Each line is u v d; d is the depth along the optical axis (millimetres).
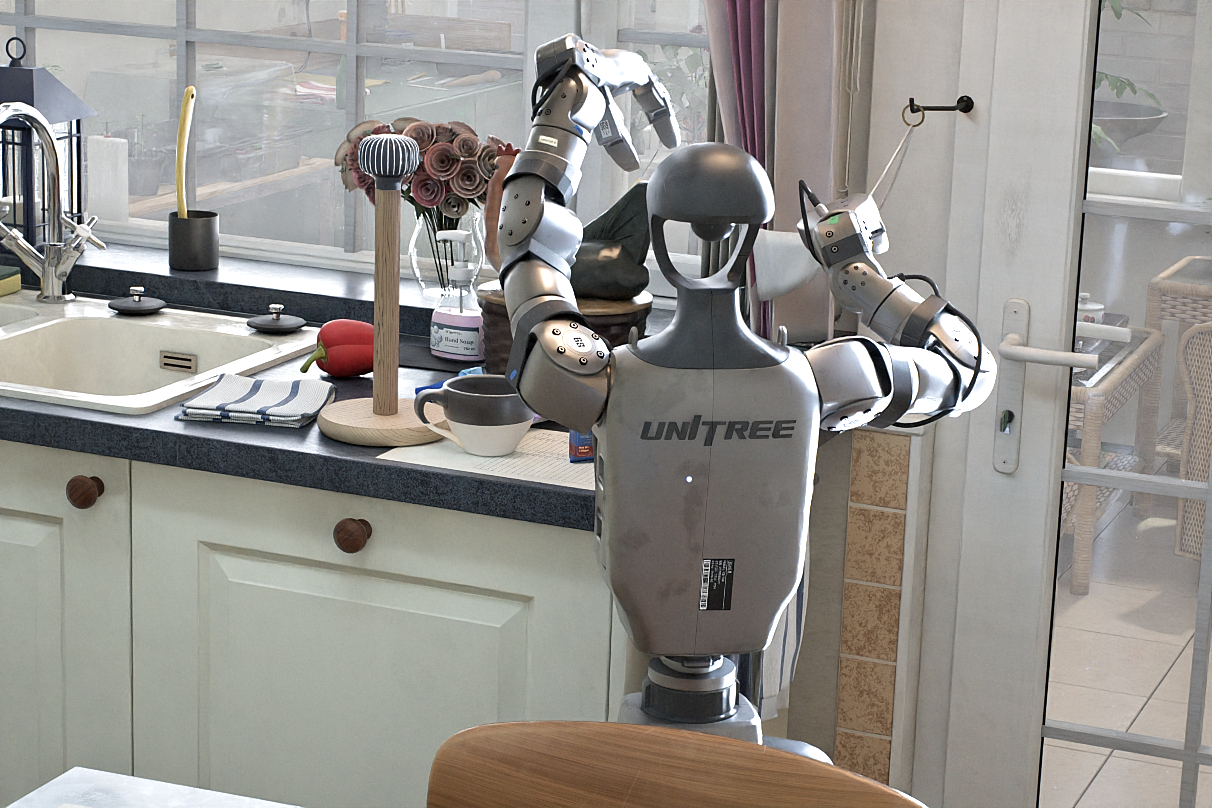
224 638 3098
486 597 2953
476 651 2964
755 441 2510
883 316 2734
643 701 2624
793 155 3203
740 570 2545
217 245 3747
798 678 3447
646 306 3272
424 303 3575
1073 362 3185
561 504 2850
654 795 2309
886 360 2594
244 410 3070
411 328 3564
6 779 3263
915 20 3315
